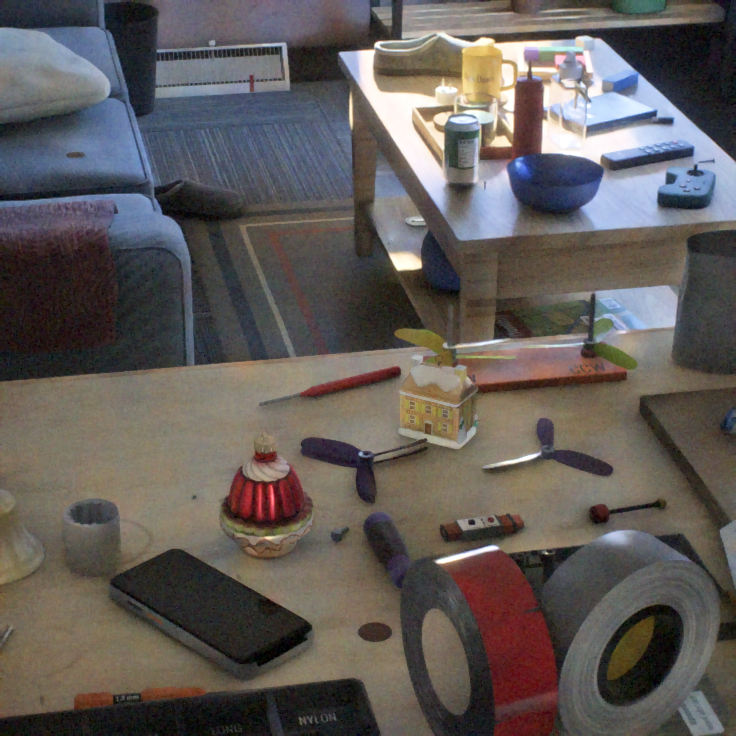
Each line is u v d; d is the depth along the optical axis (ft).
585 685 4.093
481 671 3.983
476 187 11.118
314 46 17.789
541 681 3.986
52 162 11.708
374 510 5.197
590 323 5.961
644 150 11.487
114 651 4.587
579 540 5.060
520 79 11.096
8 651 4.585
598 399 5.804
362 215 13.906
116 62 13.885
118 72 13.625
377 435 5.588
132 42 16.548
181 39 17.505
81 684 4.465
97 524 4.839
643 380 5.923
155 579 4.779
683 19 17.045
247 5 17.489
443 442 5.522
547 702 4.007
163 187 14.855
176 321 9.405
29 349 9.140
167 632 4.646
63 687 4.454
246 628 4.584
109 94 13.167
